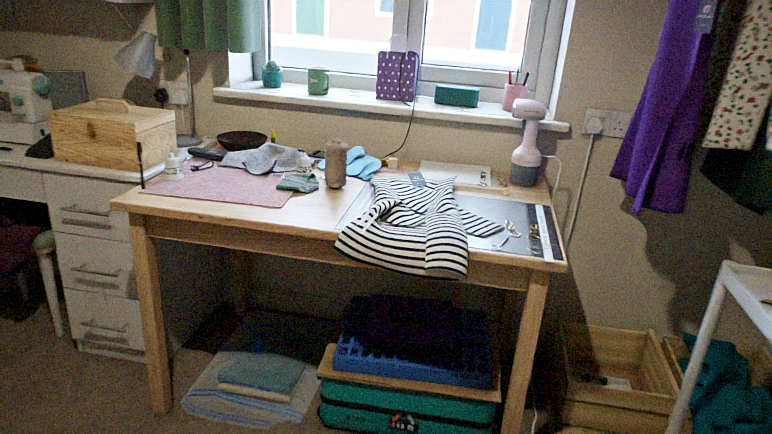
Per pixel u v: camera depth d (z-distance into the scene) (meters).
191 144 2.010
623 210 1.959
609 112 1.838
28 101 1.861
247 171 1.749
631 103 1.823
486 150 1.972
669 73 1.477
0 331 2.121
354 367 1.669
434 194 1.612
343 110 2.016
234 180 1.662
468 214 1.526
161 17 1.831
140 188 1.561
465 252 1.300
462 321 1.880
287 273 2.323
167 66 2.082
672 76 1.475
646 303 2.072
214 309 2.346
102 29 2.076
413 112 1.925
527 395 1.975
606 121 1.852
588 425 1.773
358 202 1.569
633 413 1.723
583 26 1.766
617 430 1.758
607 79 1.810
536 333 1.405
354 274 2.264
